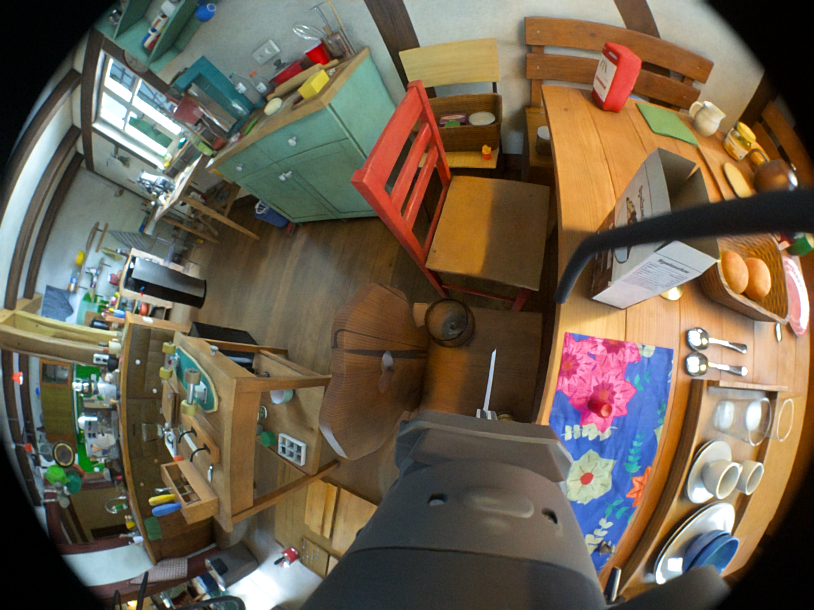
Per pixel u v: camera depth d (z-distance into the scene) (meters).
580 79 0.499
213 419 0.533
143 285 1.422
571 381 0.289
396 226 0.524
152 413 1.137
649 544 0.138
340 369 0.294
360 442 0.336
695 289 0.229
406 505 0.056
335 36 0.483
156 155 1.284
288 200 1.274
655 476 0.194
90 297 1.516
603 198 0.321
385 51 0.622
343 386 0.289
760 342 0.137
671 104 0.368
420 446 0.110
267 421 1.085
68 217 0.939
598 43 0.324
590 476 0.240
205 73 0.514
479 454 0.103
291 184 1.090
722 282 0.163
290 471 1.240
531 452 0.102
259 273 1.761
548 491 0.055
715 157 0.203
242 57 0.566
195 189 1.902
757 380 0.128
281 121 0.611
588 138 0.350
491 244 0.680
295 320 1.480
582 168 0.345
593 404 0.253
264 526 1.222
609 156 0.327
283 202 1.305
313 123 0.651
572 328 0.306
